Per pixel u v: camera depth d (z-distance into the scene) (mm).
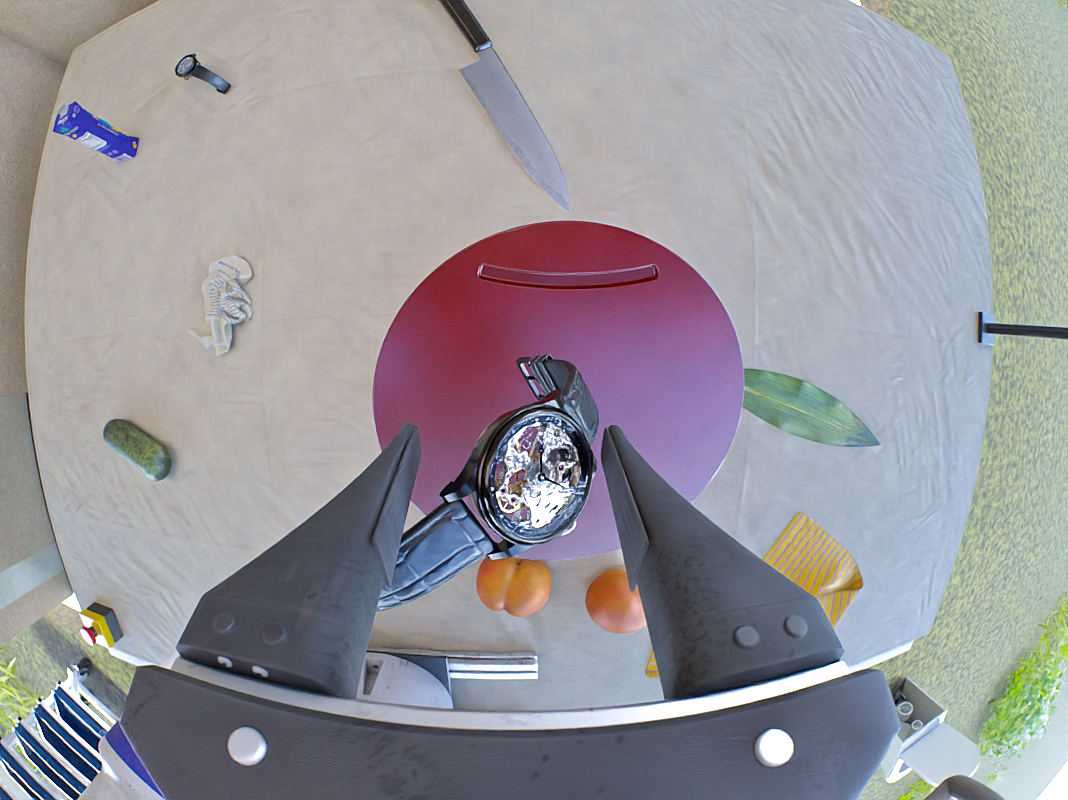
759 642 59
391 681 492
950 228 511
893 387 545
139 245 475
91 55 401
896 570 596
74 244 464
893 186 500
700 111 482
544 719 55
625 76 473
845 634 609
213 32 428
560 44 464
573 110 479
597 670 588
